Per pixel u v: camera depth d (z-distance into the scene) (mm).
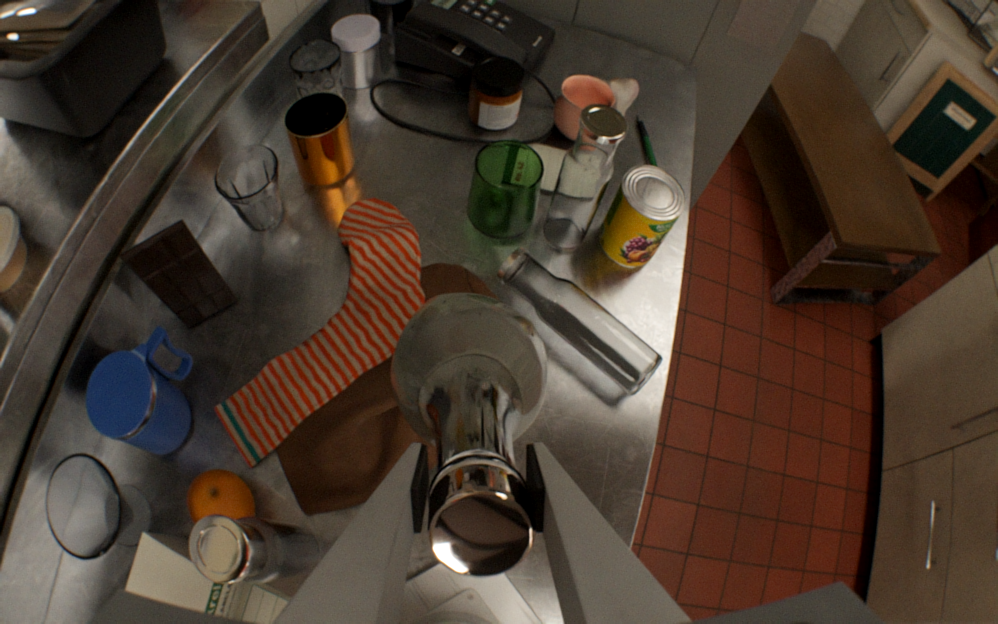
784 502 1390
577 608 82
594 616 76
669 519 1347
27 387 249
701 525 1344
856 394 1585
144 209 492
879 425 1537
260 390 497
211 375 505
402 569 107
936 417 1165
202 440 472
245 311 542
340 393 505
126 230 470
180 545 379
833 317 1720
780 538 1336
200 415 484
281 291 558
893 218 1403
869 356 1664
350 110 691
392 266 576
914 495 1146
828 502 1397
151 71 331
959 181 2357
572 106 639
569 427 529
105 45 262
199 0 393
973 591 753
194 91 359
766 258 1795
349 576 86
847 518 1374
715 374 1562
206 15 380
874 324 1735
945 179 1957
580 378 554
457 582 435
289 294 558
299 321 546
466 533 131
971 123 1617
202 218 574
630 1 841
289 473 470
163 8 387
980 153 2355
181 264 433
